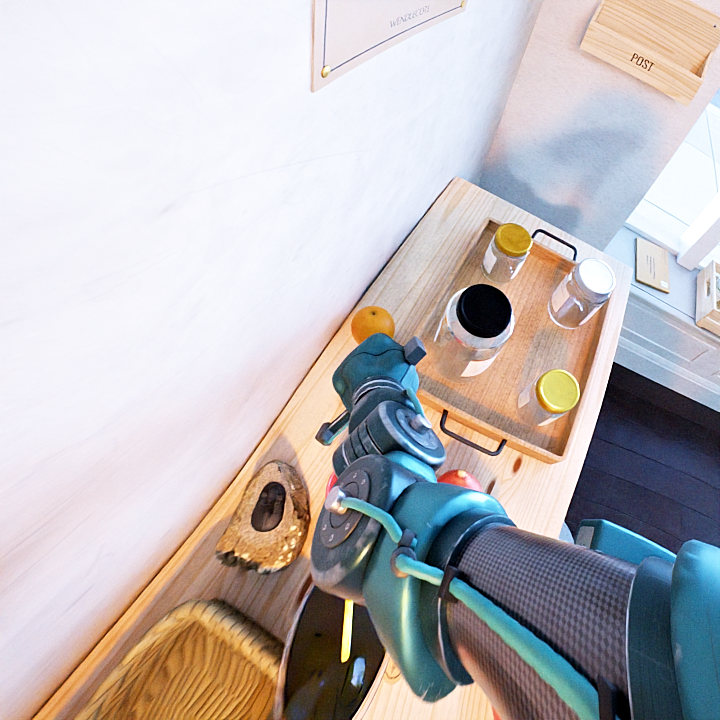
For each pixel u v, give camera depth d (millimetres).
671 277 1388
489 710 377
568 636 109
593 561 127
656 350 1495
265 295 351
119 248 172
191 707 341
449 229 805
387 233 648
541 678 109
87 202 151
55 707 343
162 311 217
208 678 347
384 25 314
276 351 425
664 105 872
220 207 236
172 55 154
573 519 1173
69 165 141
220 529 399
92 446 220
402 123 483
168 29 148
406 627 138
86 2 128
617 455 1362
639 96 887
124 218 168
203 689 345
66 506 232
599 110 961
